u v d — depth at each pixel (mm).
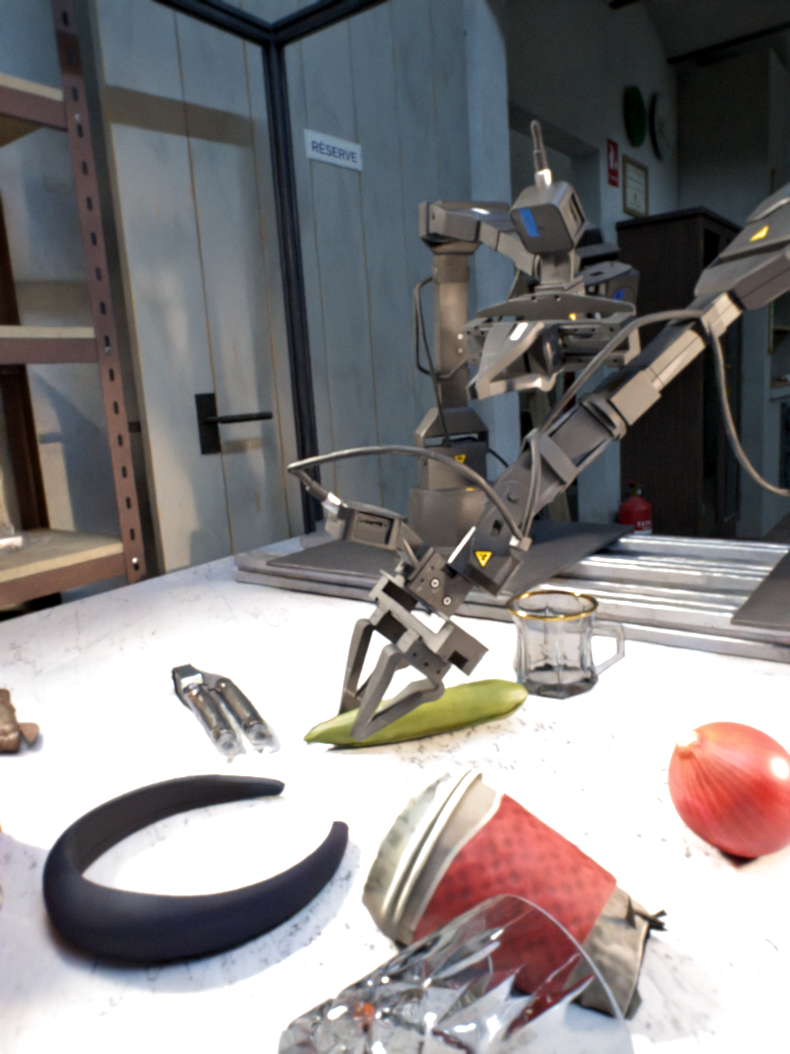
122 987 359
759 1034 311
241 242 1427
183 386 1347
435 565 565
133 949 362
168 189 1300
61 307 1467
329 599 993
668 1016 323
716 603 741
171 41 1288
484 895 336
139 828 486
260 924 380
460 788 366
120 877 442
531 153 5122
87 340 1158
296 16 1239
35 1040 332
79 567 1166
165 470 1329
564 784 510
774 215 619
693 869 415
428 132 1842
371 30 1666
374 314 1730
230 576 1154
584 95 3377
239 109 1405
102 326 1174
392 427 1803
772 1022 316
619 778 513
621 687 658
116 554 1217
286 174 1318
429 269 1878
